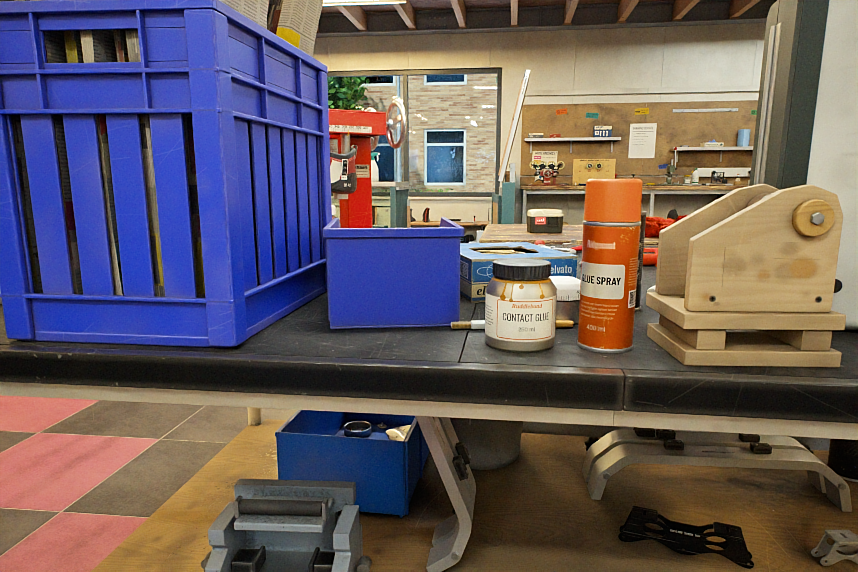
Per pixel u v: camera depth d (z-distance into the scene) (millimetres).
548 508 1461
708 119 6953
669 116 7000
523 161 7305
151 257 696
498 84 7239
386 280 787
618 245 663
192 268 690
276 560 1071
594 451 1594
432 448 1155
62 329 726
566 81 7096
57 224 701
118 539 1643
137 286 703
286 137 854
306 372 655
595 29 6953
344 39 7335
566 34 7002
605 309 678
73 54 685
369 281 785
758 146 808
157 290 712
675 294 729
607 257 667
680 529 1309
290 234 878
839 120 729
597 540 1334
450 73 7287
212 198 661
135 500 1839
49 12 648
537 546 1311
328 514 1029
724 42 6807
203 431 2335
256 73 751
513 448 1673
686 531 1276
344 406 711
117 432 2328
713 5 6661
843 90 722
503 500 1497
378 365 643
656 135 7057
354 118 1574
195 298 689
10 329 724
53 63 666
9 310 720
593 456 1579
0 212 697
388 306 793
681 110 6965
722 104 6905
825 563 1252
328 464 1415
